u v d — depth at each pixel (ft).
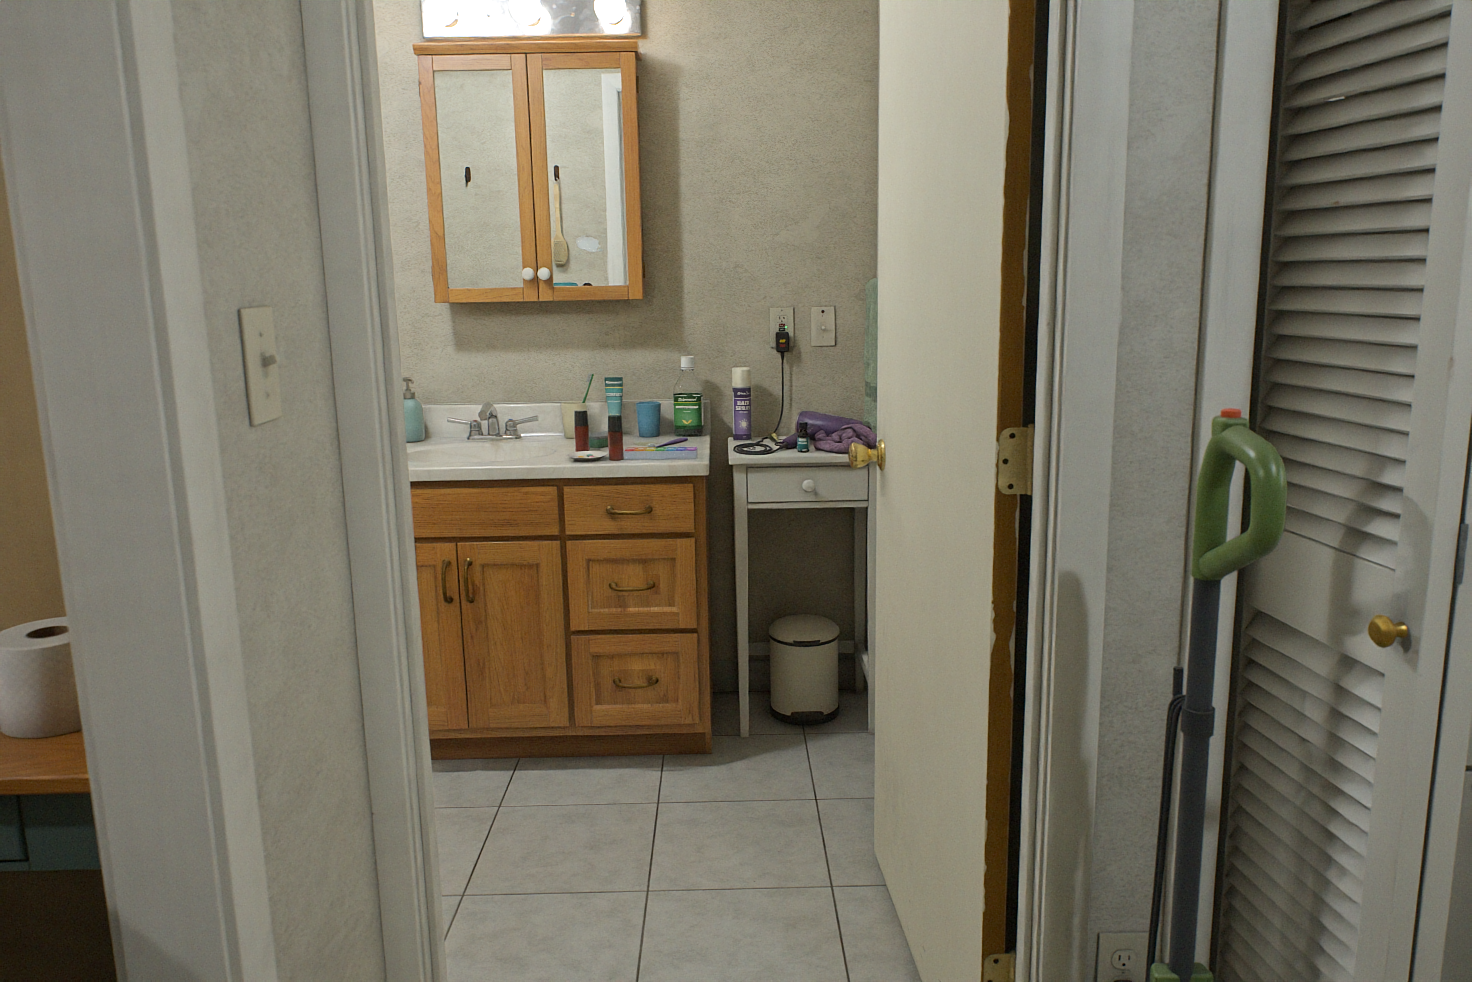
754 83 10.028
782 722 10.364
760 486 9.573
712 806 8.761
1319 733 4.129
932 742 6.048
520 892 7.590
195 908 3.207
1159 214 4.211
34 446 4.323
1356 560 3.841
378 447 4.310
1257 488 3.305
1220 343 4.259
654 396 10.566
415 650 4.582
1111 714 4.602
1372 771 3.835
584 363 10.496
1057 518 4.424
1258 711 4.540
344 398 4.254
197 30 3.185
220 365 3.289
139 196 2.836
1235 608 4.599
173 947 3.231
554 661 9.169
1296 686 4.287
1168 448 4.388
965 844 5.415
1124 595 4.503
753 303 10.409
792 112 10.082
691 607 9.095
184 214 2.983
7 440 4.317
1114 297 4.218
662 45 9.954
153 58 2.844
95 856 3.707
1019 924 4.936
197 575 3.037
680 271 10.343
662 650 9.164
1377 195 3.680
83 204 2.823
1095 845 4.717
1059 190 4.260
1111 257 4.190
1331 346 3.993
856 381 10.565
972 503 5.107
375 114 4.188
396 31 9.900
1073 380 4.286
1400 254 3.575
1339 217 3.912
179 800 3.142
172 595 3.025
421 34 9.908
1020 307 4.617
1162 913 4.784
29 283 2.875
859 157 10.166
